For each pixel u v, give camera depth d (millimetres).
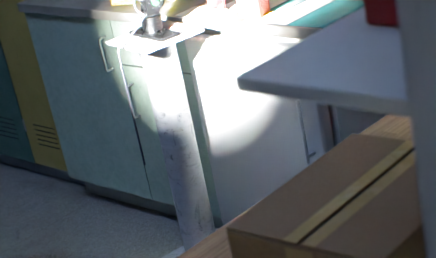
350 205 1499
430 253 1071
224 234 1915
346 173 1602
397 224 1422
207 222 3409
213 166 3471
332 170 1621
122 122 3825
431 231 1046
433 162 1006
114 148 3935
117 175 3999
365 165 1617
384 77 1092
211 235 1921
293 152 3168
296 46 1245
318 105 3014
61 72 3965
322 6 3138
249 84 1171
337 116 3052
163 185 3815
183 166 3306
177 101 3224
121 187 4016
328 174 1610
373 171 1590
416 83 979
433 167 1009
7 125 4549
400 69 1105
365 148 1676
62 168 4383
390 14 1241
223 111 3314
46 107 4265
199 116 3498
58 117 4116
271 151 3236
